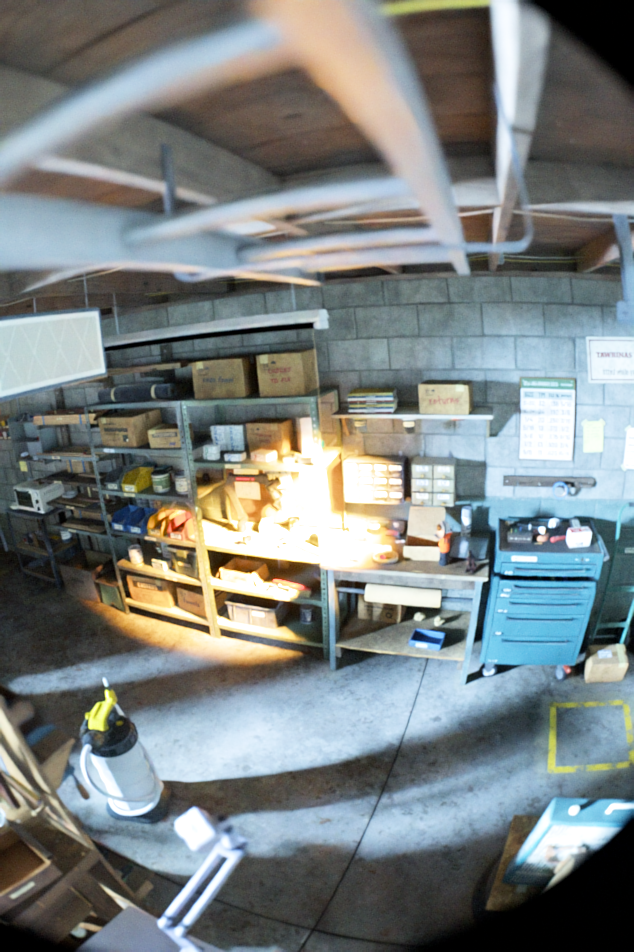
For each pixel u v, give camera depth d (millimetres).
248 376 3053
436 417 2627
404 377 2920
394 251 610
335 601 2930
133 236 550
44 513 4399
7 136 219
